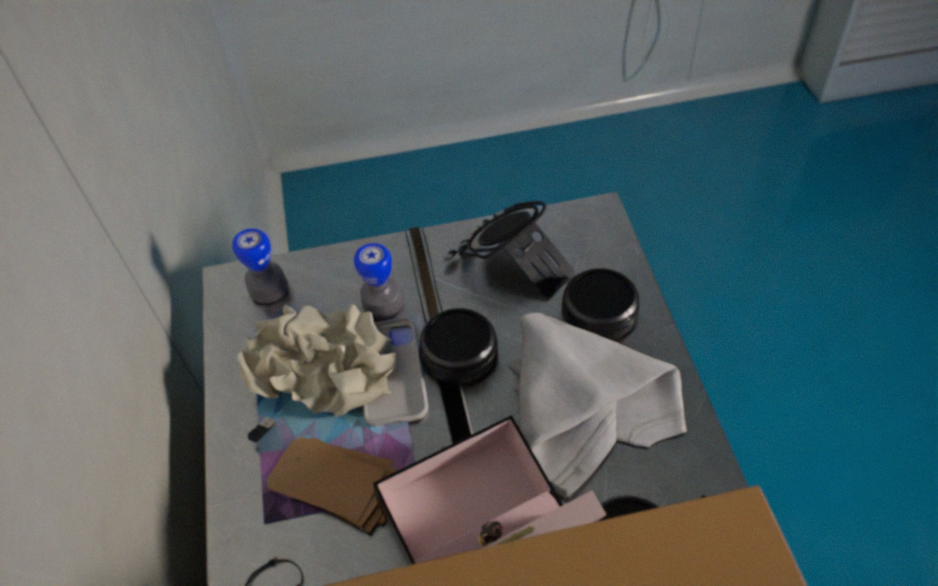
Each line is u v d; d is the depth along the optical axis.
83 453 0.735
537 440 0.904
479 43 2.166
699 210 2.156
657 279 2.029
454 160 2.314
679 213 2.153
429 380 0.997
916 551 1.604
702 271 2.036
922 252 2.036
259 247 1.009
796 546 1.623
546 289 1.058
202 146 1.528
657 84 2.393
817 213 2.128
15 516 0.595
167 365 1.038
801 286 1.994
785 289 1.991
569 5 2.132
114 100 1.039
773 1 2.248
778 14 2.285
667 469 0.913
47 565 0.628
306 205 2.239
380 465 0.929
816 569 1.594
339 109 2.240
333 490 0.907
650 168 2.256
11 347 0.640
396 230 2.169
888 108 2.347
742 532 0.598
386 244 1.130
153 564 0.853
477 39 2.156
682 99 2.412
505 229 1.062
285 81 2.141
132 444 0.861
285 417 0.975
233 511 0.910
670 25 2.198
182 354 1.115
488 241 1.057
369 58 2.136
